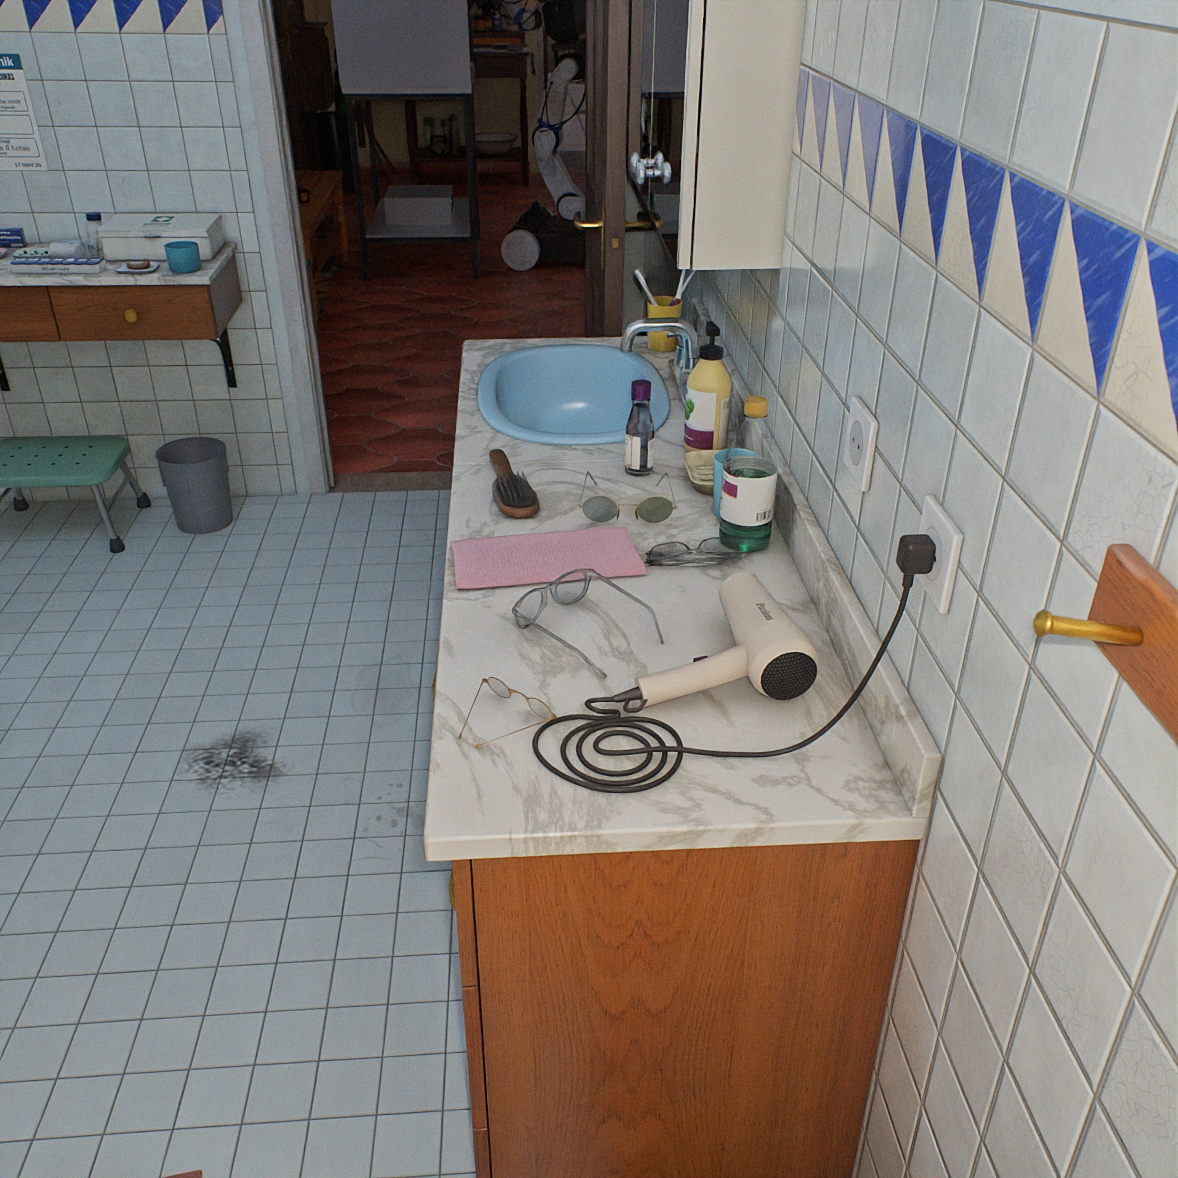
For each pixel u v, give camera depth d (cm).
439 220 579.4
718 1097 134.1
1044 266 84.1
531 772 117.1
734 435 193.0
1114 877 77.2
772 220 161.3
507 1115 133.3
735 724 124.1
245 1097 178.9
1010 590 91.5
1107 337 75.6
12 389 338.6
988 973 98.8
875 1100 132.9
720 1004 125.5
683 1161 140.3
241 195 314.0
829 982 124.7
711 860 113.9
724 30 148.3
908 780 111.9
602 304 257.2
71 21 290.1
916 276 110.4
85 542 335.3
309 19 723.2
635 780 115.3
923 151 107.6
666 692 125.2
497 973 120.5
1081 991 82.4
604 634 139.6
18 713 264.3
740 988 124.3
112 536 328.3
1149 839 72.7
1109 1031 78.8
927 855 112.5
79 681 274.8
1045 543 85.3
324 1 745.7
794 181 155.7
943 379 104.2
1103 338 76.1
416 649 286.7
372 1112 176.6
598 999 123.8
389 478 373.3
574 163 840.3
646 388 171.8
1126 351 73.4
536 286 565.8
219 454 342.5
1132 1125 76.4
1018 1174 94.6
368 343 490.4
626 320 340.8
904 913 119.7
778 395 168.5
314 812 234.8
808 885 116.6
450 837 109.0
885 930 120.9
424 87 527.2
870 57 122.5
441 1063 183.9
